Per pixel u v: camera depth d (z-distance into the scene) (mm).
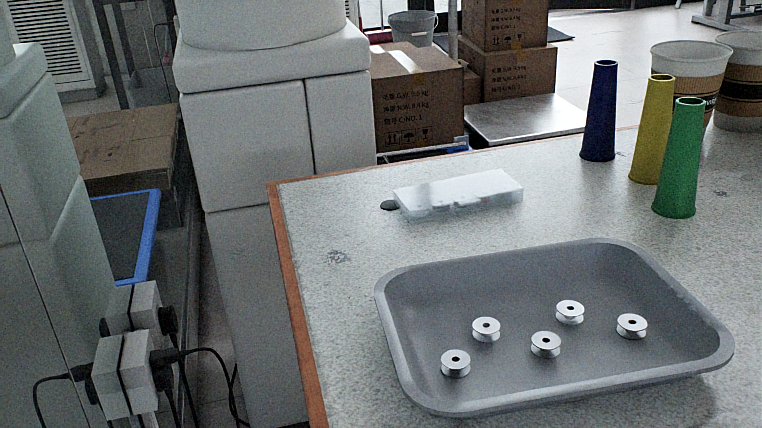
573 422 426
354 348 508
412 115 2362
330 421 442
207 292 1957
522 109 2870
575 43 4201
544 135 2618
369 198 737
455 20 2541
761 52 766
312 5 1077
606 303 529
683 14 4700
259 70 1079
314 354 505
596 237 628
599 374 458
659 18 4644
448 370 471
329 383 475
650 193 700
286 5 1051
